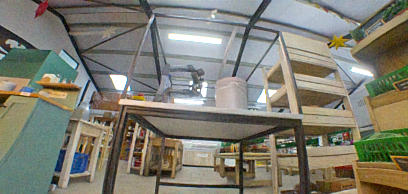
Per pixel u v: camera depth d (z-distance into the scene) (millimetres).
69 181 1430
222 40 5692
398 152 415
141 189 1773
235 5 4163
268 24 4969
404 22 583
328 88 1149
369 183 499
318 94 1173
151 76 7031
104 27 5107
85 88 6479
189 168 5282
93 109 6746
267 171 4920
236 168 2364
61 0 3723
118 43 5693
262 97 8367
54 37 4312
